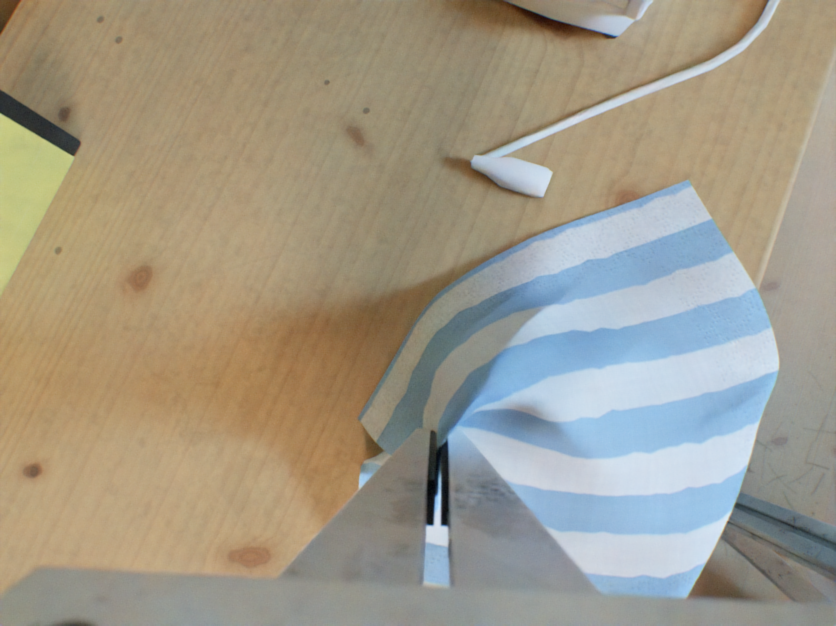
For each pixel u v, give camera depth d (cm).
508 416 14.6
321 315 18.6
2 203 19.6
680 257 17.0
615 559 15.0
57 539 18.4
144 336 19.6
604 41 19.2
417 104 19.8
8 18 27.5
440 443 12.9
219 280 19.6
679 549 15.1
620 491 14.6
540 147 18.7
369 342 18.2
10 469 19.3
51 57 23.2
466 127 19.3
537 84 19.2
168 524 17.9
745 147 17.5
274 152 20.4
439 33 20.3
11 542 18.7
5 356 20.4
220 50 21.8
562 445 14.1
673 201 17.4
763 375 16.2
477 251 18.2
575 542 15.0
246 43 21.7
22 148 19.6
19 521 18.8
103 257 20.6
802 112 17.5
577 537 15.0
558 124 18.5
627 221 17.5
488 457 14.9
